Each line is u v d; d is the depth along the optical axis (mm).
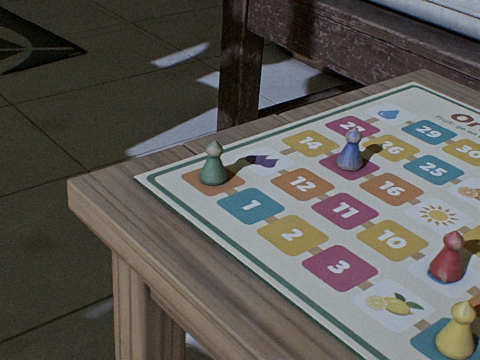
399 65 920
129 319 511
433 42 879
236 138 554
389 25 925
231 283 404
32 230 1161
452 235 403
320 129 569
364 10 973
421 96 637
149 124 1507
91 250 1125
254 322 378
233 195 478
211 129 1504
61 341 952
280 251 427
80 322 985
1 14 2024
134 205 466
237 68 1179
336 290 399
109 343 954
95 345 949
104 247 1133
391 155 539
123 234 441
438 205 482
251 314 383
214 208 463
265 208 466
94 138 1440
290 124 574
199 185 486
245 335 369
